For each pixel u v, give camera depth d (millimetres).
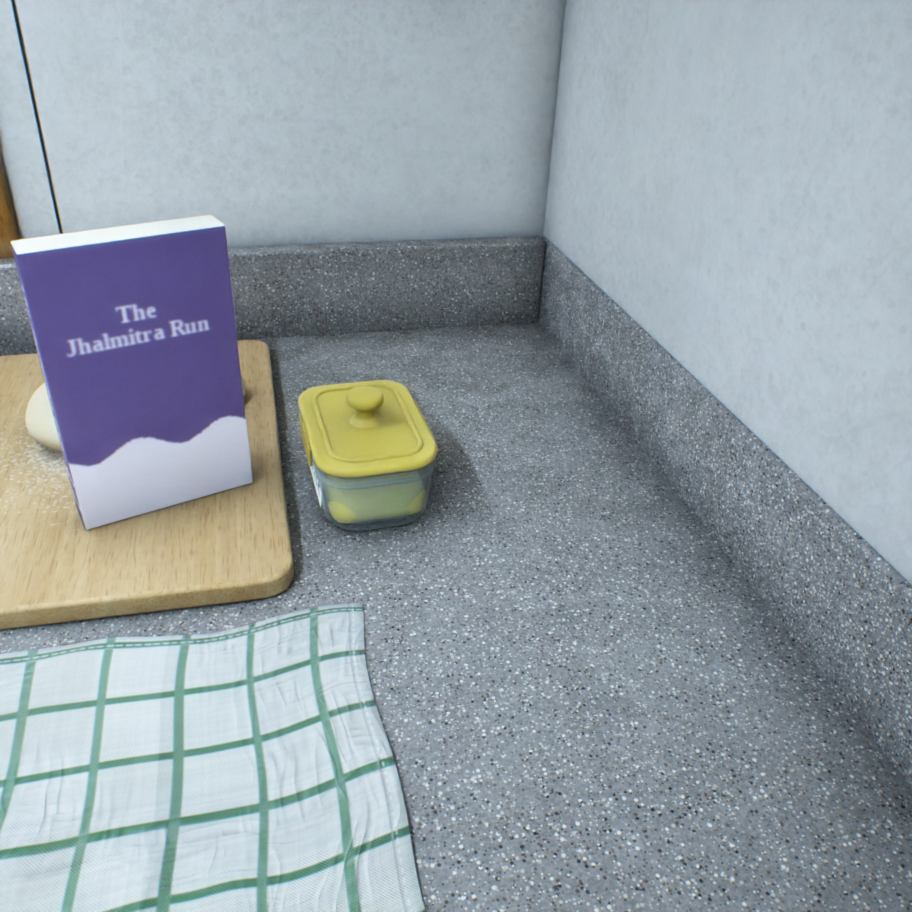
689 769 406
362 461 530
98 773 389
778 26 451
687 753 414
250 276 785
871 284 403
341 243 807
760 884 355
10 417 641
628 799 390
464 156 798
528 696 443
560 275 810
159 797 380
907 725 400
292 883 347
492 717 430
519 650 472
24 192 722
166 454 527
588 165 727
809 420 461
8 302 744
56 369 463
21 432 622
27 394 674
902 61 368
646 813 384
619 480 628
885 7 374
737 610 507
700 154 545
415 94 756
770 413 497
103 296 457
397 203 808
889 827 381
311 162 767
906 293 381
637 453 662
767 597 511
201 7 678
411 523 571
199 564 500
